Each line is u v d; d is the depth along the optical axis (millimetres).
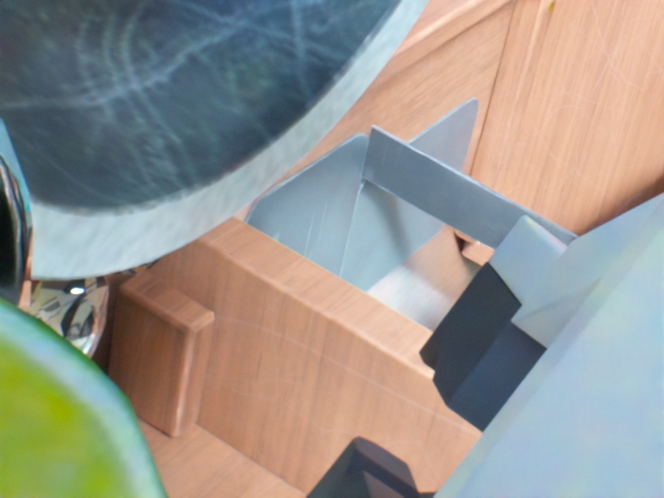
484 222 594
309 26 268
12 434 101
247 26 265
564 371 79
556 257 118
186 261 449
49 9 246
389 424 435
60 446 102
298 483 463
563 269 115
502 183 732
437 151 676
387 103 610
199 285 450
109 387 105
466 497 79
